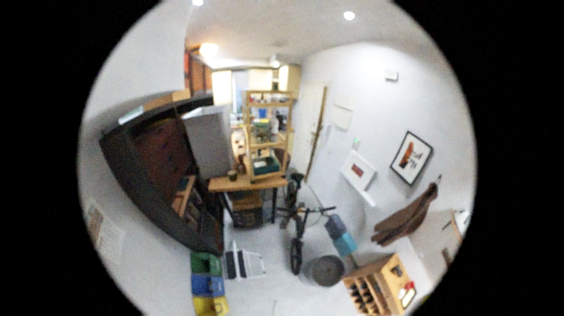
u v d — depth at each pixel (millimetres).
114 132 150
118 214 204
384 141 835
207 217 1074
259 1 273
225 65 1924
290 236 1630
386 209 827
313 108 1880
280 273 1149
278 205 2123
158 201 433
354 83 999
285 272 1162
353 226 1292
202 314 351
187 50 571
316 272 818
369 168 1036
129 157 248
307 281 853
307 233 1671
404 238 534
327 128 1659
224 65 1917
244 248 1418
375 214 964
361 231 1140
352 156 1272
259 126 835
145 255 296
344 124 1324
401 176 653
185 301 342
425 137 399
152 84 153
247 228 1698
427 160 396
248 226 1648
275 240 1567
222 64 1886
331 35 717
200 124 794
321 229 1722
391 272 413
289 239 1588
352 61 880
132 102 122
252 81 2574
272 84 3026
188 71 688
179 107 856
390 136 758
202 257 1063
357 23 328
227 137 998
